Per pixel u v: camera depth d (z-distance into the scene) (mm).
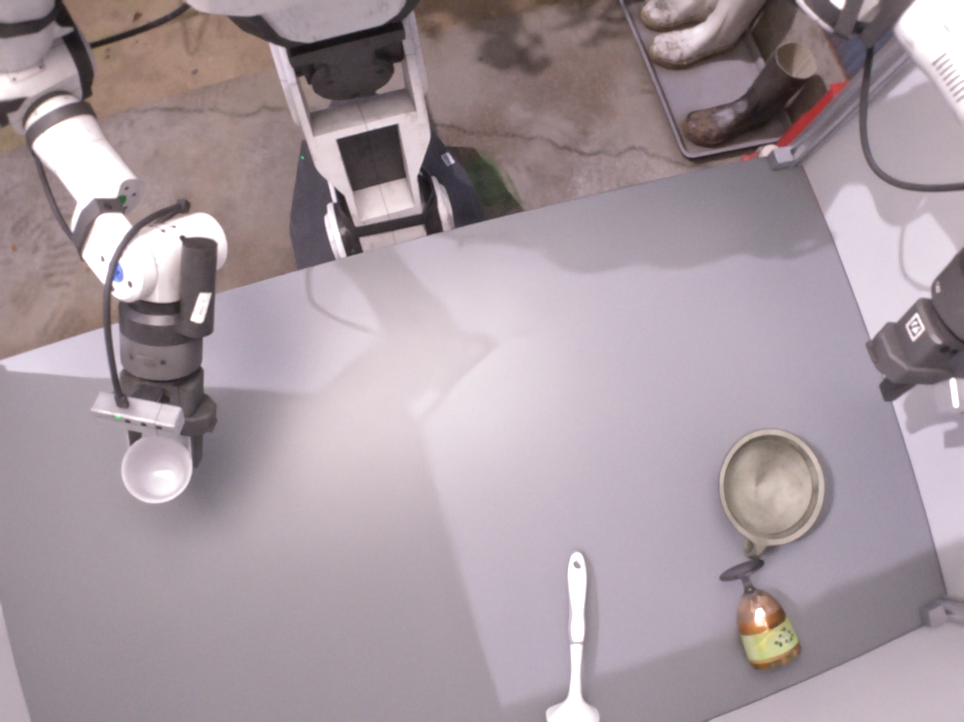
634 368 934
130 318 614
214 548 863
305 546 870
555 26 1829
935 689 694
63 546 851
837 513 910
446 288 942
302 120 774
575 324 941
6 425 876
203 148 1713
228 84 1751
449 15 1819
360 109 842
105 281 546
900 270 852
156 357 634
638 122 1784
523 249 958
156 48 1765
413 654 851
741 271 968
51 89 596
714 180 993
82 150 593
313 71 743
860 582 893
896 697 716
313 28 557
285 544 869
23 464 868
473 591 870
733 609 880
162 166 1699
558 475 903
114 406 619
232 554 863
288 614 853
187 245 586
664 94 1801
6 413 879
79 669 822
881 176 559
